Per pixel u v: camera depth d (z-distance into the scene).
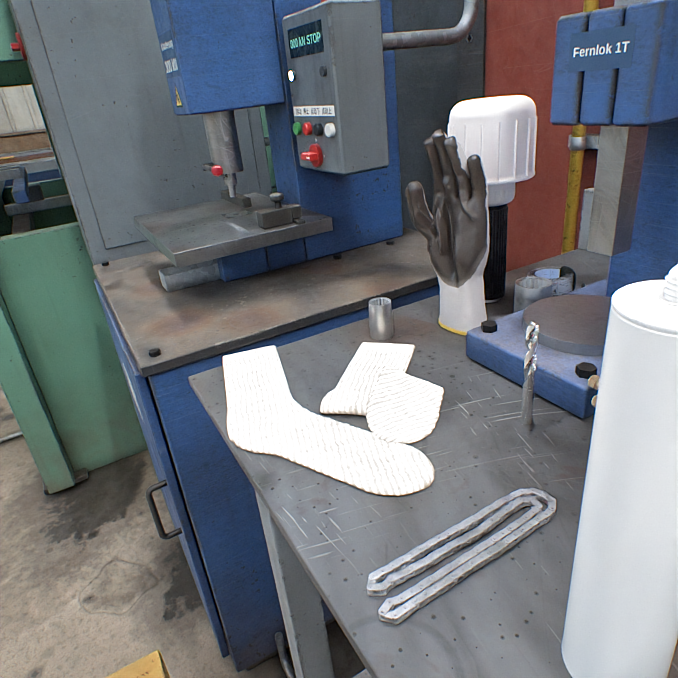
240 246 0.920
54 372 1.683
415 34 0.911
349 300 0.925
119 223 1.428
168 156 1.430
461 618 0.318
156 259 1.291
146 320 0.937
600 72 0.443
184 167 1.460
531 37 0.969
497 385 0.543
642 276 0.576
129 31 1.290
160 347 0.829
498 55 1.046
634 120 0.430
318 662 0.797
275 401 0.551
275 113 1.071
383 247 1.190
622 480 0.212
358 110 0.876
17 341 1.553
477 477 0.425
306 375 0.602
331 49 0.823
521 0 0.965
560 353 0.520
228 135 1.010
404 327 0.689
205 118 1.000
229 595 1.027
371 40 0.846
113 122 1.340
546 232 1.071
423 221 0.623
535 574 0.340
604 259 0.840
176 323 0.911
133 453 1.913
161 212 1.198
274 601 1.094
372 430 0.484
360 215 1.178
